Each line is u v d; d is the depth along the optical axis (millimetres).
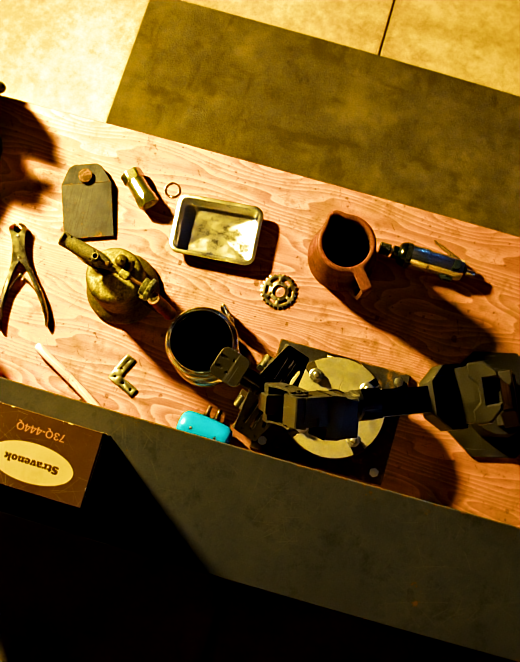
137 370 2051
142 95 3039
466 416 1617
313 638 2806
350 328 2059
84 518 1247
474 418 1613
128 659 2803
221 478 1253
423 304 2065
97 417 1265
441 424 1607
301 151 3007
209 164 2113
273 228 2092
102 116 3036
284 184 2105
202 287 2075
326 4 3082
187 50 3059
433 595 1229
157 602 2825
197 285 2076
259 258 2083
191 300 2071
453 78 3037
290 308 2067
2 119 2133
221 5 3085
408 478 2014
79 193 2092
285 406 1486
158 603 2825
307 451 1925
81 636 2813
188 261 2083
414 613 1226
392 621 1225
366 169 2997
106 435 1229
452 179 2990
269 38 3062
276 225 2093
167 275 2080
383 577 1233
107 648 2808
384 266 2077
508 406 1751
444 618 1224
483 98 3026
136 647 2807
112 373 2047
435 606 1227
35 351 2059
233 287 2074
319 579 1233
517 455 2009
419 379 2043
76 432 1203
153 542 1242
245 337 2059
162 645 2808
